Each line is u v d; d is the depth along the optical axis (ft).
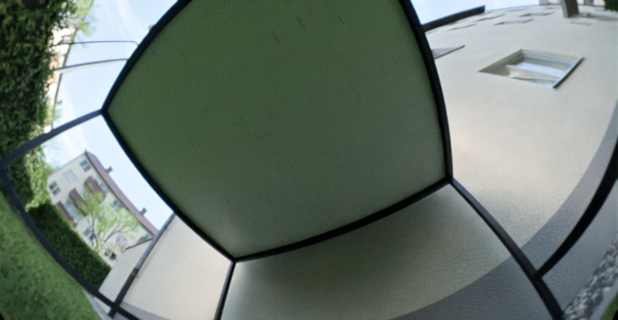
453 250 1.889
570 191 0.894
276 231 3.005
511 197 1.762
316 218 2.853
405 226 2.723
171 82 1.861
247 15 1.582
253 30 1.664
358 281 2.343
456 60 7.561
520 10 11.197
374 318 1.725
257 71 1.871
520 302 0.712
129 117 2.026
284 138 2.233
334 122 2.147
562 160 1.241
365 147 2.294
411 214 2.844
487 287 1.177
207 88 1.930
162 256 6.050
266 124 2.150
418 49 1.727
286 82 1.935
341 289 2.354
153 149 2.280
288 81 1.930
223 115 2.087
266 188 2.574
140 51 1.557
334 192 2.612
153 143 2.235
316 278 2.736
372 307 1.879
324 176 2.485
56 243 4.279
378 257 2.528
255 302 2.732
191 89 1.922
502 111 3.114
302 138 2.235
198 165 2.404
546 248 0.853
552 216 1.011
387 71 1.867
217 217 2.881
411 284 1.875
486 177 2.359
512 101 3.058
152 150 2.288
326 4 1.549
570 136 1.229
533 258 0.938
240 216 2.848
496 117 3.138
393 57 1.791
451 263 1.763
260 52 1.778
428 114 2.084
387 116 2.109
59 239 4.702
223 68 1.836
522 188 1.689
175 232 7.639
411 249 2.323
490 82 4.304
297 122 2.144
